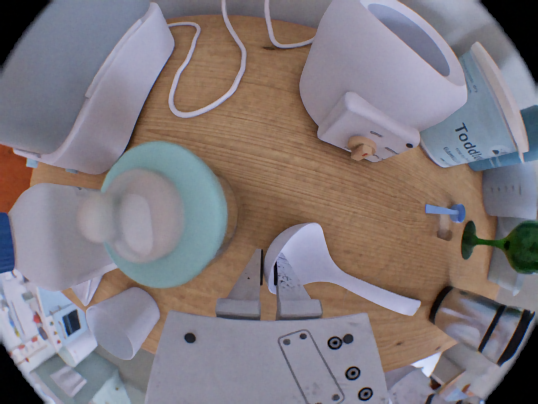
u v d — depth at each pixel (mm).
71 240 68
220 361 67
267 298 182
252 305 103
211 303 179
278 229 184
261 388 56
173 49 184
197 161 67
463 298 139
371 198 190
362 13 59
